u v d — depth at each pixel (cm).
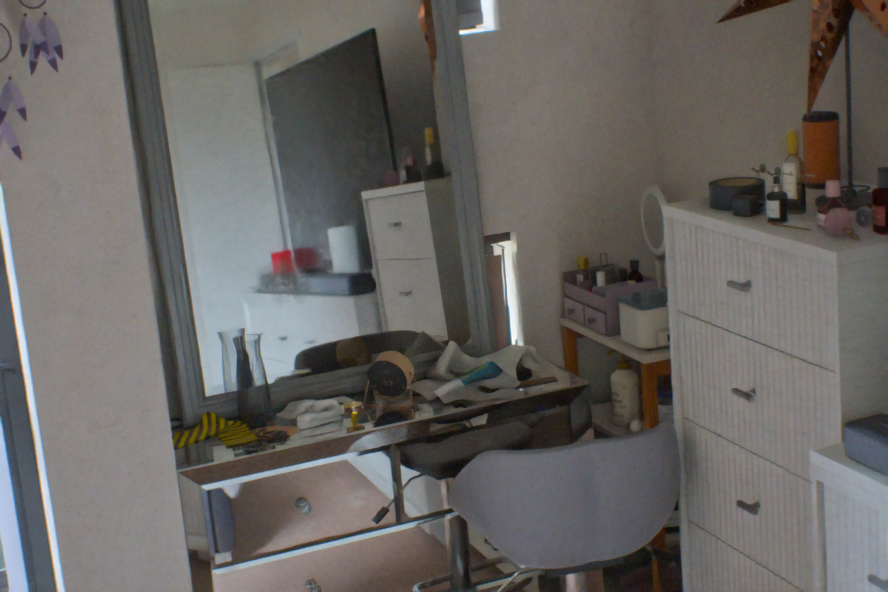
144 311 301.1
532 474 307.8
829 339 276.9
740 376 307.7
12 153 285.7
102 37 288.1
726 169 380.1
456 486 326.2
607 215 408.4
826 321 276.9
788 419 293.9
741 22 363.1
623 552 321.2
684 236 319.0
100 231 294.8
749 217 302.6
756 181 312.7
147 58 348.3
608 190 407.1
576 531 311.8
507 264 407.2
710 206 314.2
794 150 299.3
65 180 290.4
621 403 391.7
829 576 275.3
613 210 408.9
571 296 400.4
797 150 299.6
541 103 394.7
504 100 390.5
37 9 282.6
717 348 314.2
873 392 277.4
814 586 295.2
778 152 357.9
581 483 309.1
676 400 331.7
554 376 373.6
